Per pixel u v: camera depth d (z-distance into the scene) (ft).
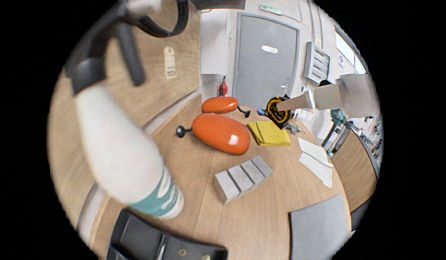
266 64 3.398
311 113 3.921
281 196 0.565
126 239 0.224
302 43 2.024
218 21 1.003
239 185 0.513
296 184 0.623
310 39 1.620
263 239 0.342
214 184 0.643
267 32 2.338
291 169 0.752
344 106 0.186
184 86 1.186
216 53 1.472
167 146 0.957
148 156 0.249
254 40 2.788
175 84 0.969
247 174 0.582
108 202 0.277
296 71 3.086
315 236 0.198
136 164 0.205
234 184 0.519
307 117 4.119
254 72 3.783
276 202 0.535
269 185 0.652
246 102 4.796
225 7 0.638
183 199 0.545
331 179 0.534
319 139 4.921
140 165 0.215
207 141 0.797
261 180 0.553
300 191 0.563
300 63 2.774
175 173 0.724
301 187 0.590
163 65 0.679
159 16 0.301
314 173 0.670
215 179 0.580
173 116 1.057
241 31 2.613
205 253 0.290
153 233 0.337
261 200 0.563
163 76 0.735
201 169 0.772
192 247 0.315
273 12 1.358
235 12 1.922
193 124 0.832
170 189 0.367
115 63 0.258
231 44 3.131
